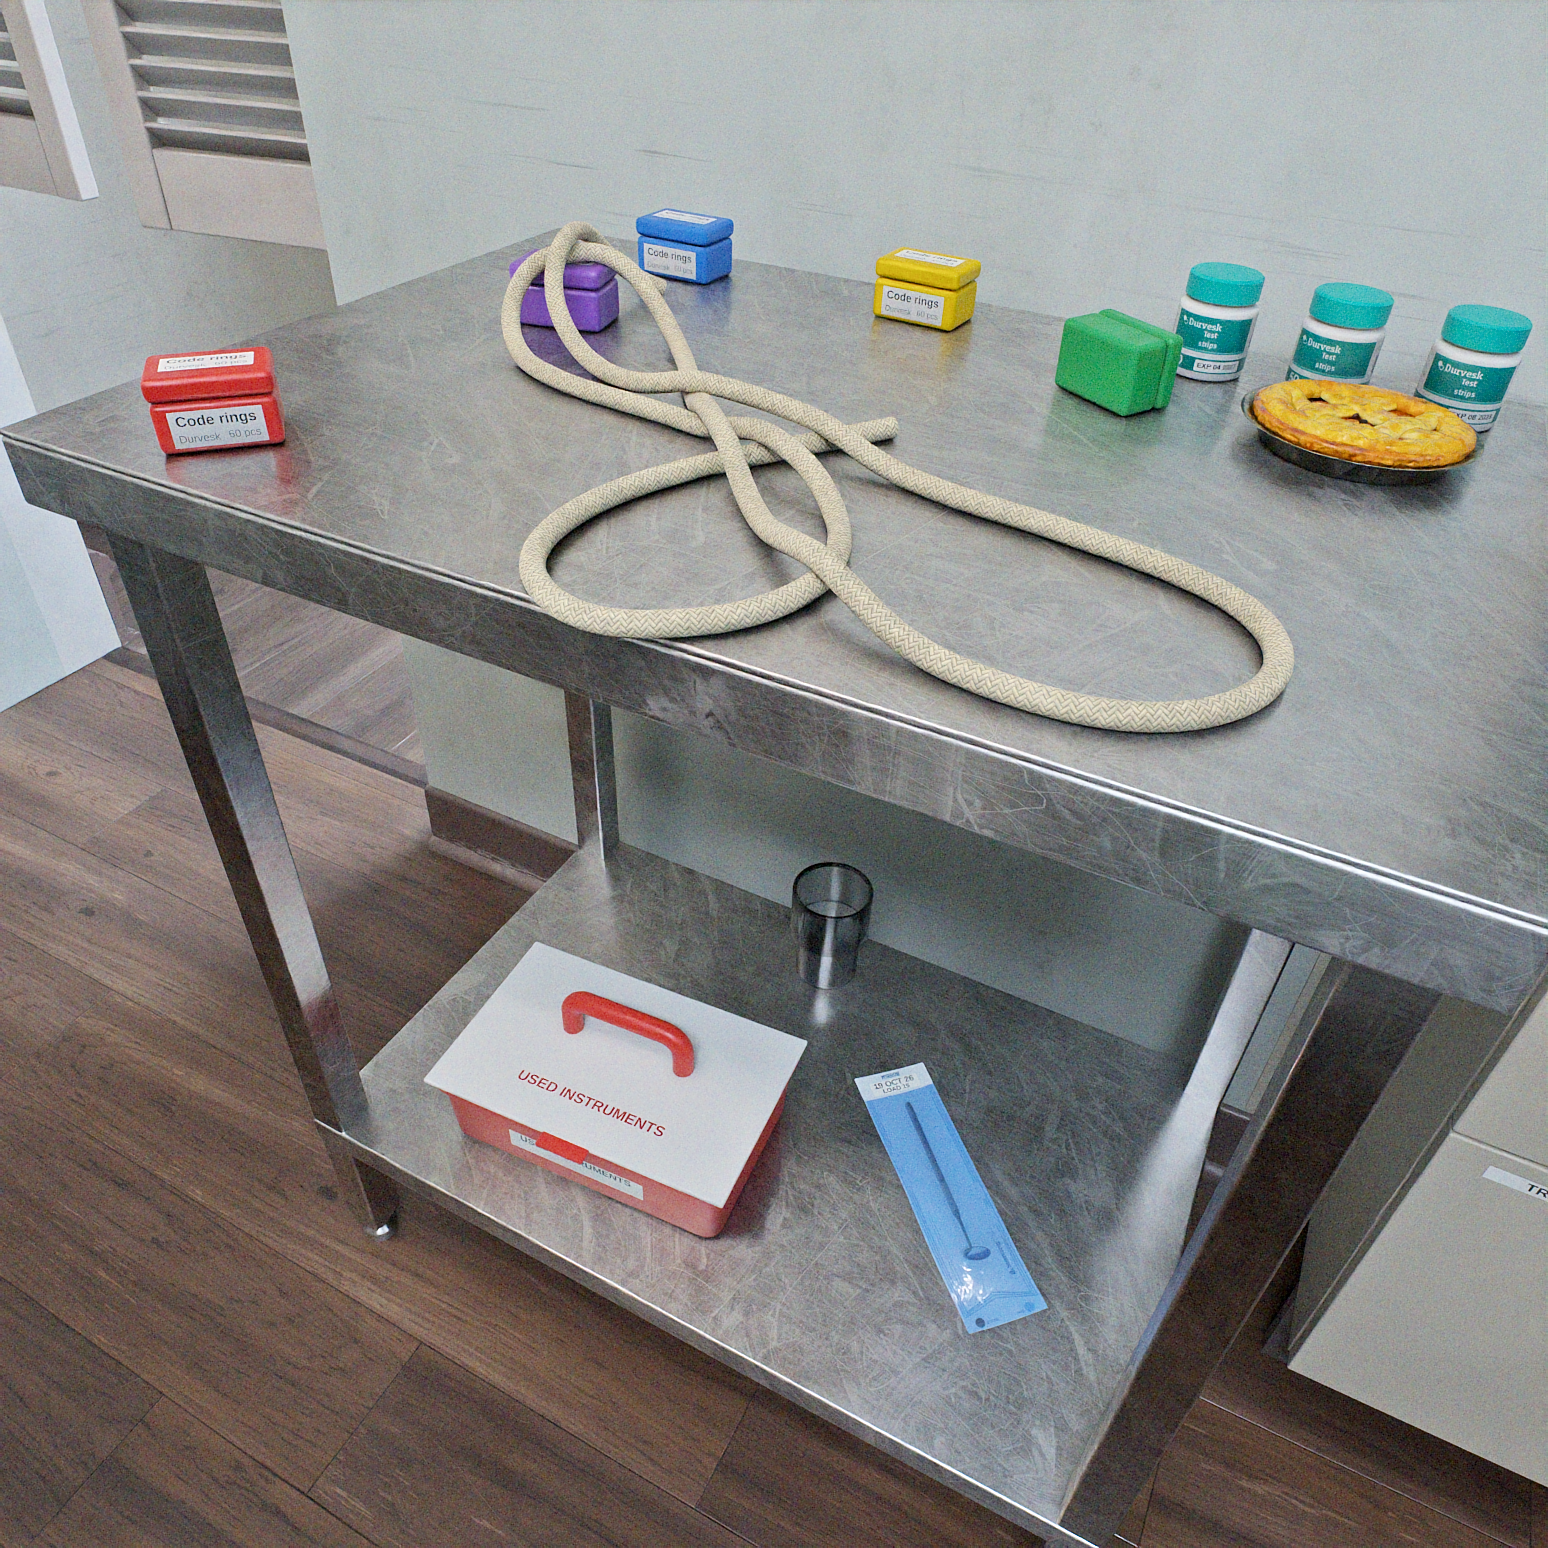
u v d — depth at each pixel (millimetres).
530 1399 1055
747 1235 975
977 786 438
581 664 504
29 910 1511
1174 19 723
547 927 1246
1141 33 736
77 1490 981
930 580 518
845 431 602
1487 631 500
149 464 589
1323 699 454
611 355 736
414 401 665
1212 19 714
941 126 823
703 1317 919
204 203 1258
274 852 848
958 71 798
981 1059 1126
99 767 1747
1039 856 1149
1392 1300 881
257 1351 1079
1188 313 718
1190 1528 987
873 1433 860
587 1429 1036
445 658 1417
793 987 1191
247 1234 1170
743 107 881
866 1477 1012
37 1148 1238
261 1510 975
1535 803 407
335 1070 999
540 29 921
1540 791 412
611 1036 1028
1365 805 403
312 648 2022
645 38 886
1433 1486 1017
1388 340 765
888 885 1272
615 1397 1059
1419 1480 1021
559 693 1353
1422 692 460
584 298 753
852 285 874
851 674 457
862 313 820
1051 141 795
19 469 630
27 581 1818
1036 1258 966
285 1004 939
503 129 986
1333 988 453
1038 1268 959
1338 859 383
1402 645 488
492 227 1045
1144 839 416
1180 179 771
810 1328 914
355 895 1553
